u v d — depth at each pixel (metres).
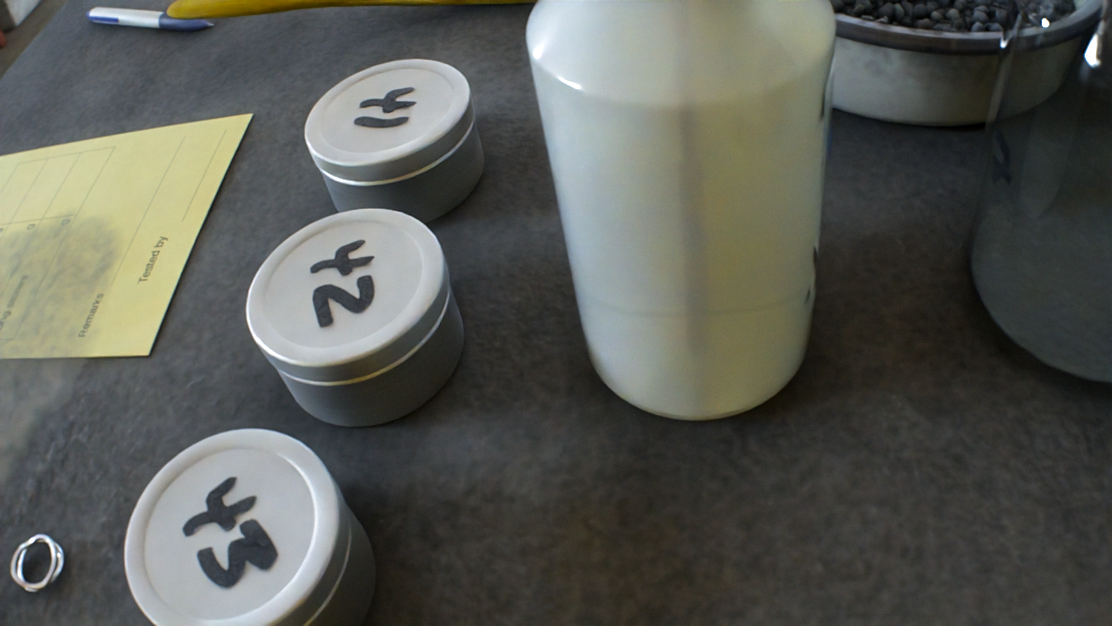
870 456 0.259
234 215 0.369
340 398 0.276
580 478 0.267
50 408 0.311
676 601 0.238
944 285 0.297
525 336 0.306
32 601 0.255
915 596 0.227
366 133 0.334
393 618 0.244
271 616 0.209
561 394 0.288
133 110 0.443
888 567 0.235
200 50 0.473
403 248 0.290
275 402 0.300
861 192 0.331
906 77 0.327
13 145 0.446
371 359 0.264
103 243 0.370
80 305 0.346
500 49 0.424
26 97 0.482
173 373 0.315
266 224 0.362
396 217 0.299
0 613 0.253
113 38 0.509
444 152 0.331
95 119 0.445
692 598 0.238
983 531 0.236
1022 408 0.260
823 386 0.277
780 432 0.269
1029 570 0.226
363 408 0.280
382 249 0.291
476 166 0.355
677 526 0.253
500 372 0.297
